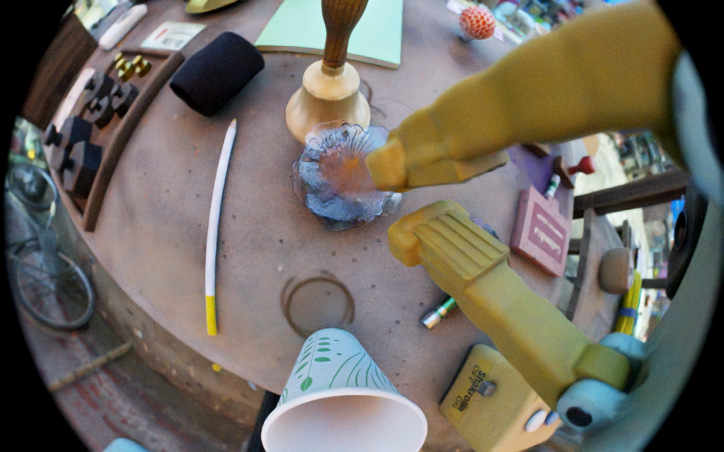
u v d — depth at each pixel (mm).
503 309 53
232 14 193
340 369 94
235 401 788
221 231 167
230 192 173
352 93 151
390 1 233
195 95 132
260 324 164
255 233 173
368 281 187
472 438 112
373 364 116
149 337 725
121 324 672
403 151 68
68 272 517
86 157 101
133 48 133
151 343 721
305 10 202
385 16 224
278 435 72
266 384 155
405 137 64
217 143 175
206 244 163
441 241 73
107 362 415
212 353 149
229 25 190
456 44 255
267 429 60
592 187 1603
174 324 144
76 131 90
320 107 156
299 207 183
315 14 203
